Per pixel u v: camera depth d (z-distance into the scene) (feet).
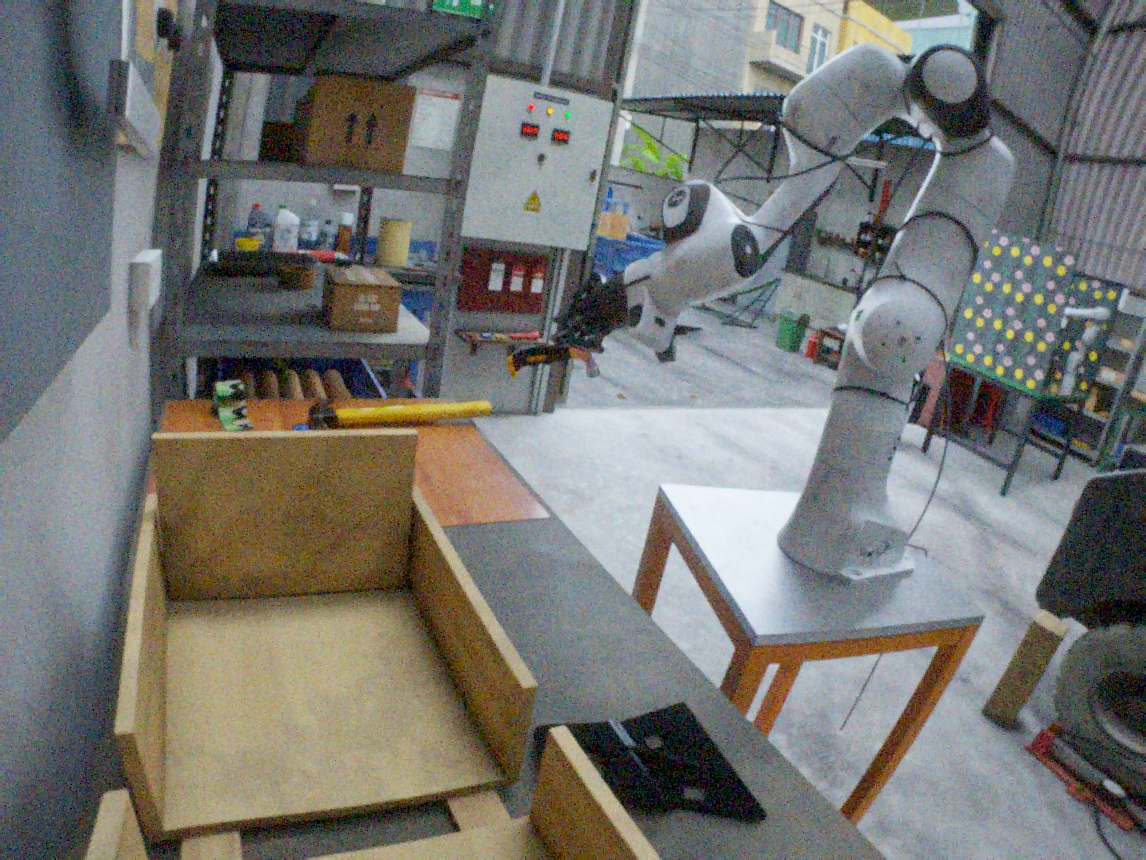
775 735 5.513
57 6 0.996
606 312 3.036
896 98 2.330
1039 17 15.932
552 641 2.186
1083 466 17.533
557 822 1.255
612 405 14.112
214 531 1.783
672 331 2.944
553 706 1.883
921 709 2.725
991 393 18.363
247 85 7.882
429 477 3.183
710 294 2.726
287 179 3.419
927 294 2.278
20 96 0.862
